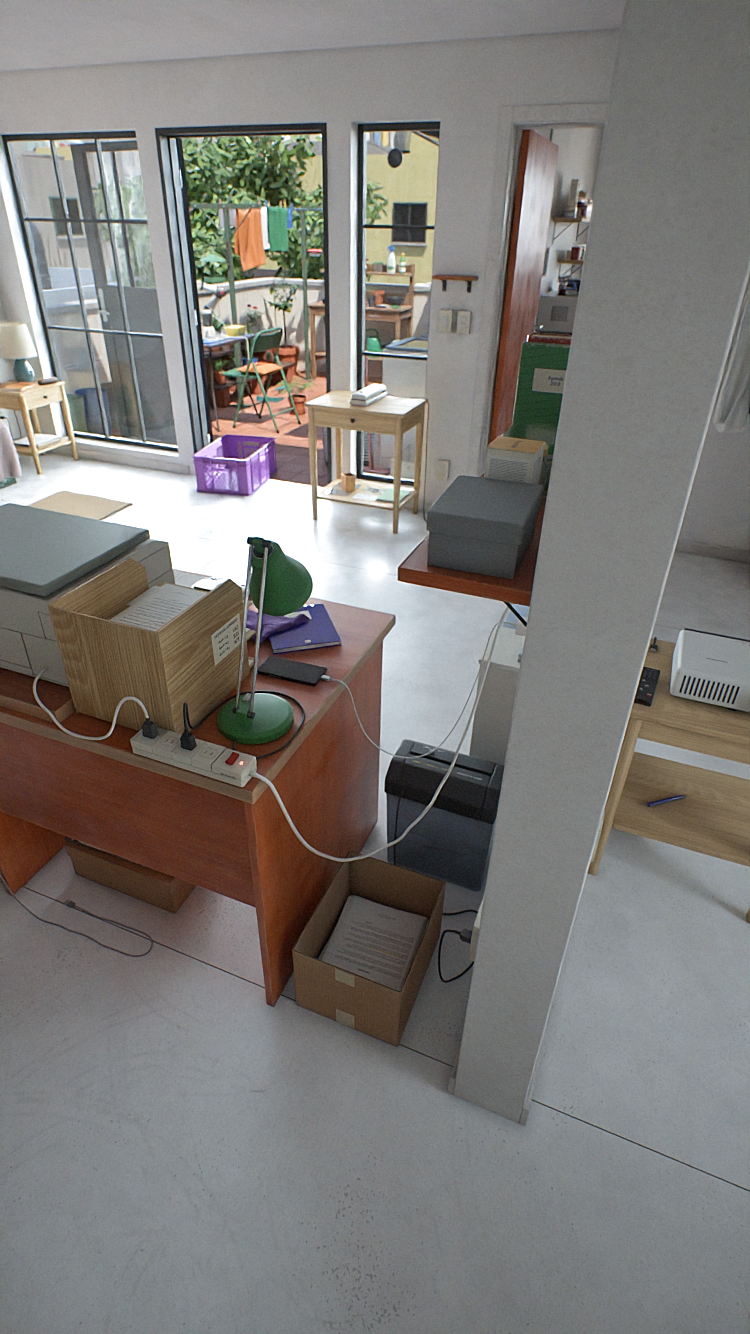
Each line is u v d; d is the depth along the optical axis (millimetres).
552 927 1162
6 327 4885
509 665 1903
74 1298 1254
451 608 3490
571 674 912
